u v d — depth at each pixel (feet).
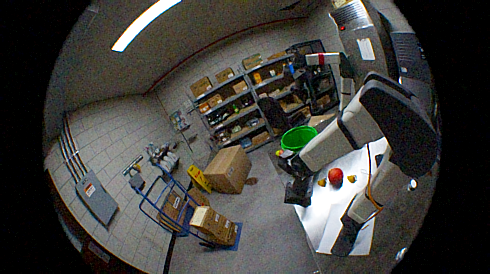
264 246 2.876
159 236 3.441
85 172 1.381
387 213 0.344
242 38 7.199
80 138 1.427
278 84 8.766
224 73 7.033
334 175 1.150
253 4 3.425
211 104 7.688
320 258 0.553
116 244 1.152
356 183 0.987
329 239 0.660
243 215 4.515
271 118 6.603
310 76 7.070
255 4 3.454
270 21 5.573
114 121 3.756
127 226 2.251
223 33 5.745
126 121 4.680
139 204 3.516
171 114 8.435
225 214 4.941
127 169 3.815
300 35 7.113
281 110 5.410
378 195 0.259
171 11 1.995
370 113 0.204
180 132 9.549
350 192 0.964
